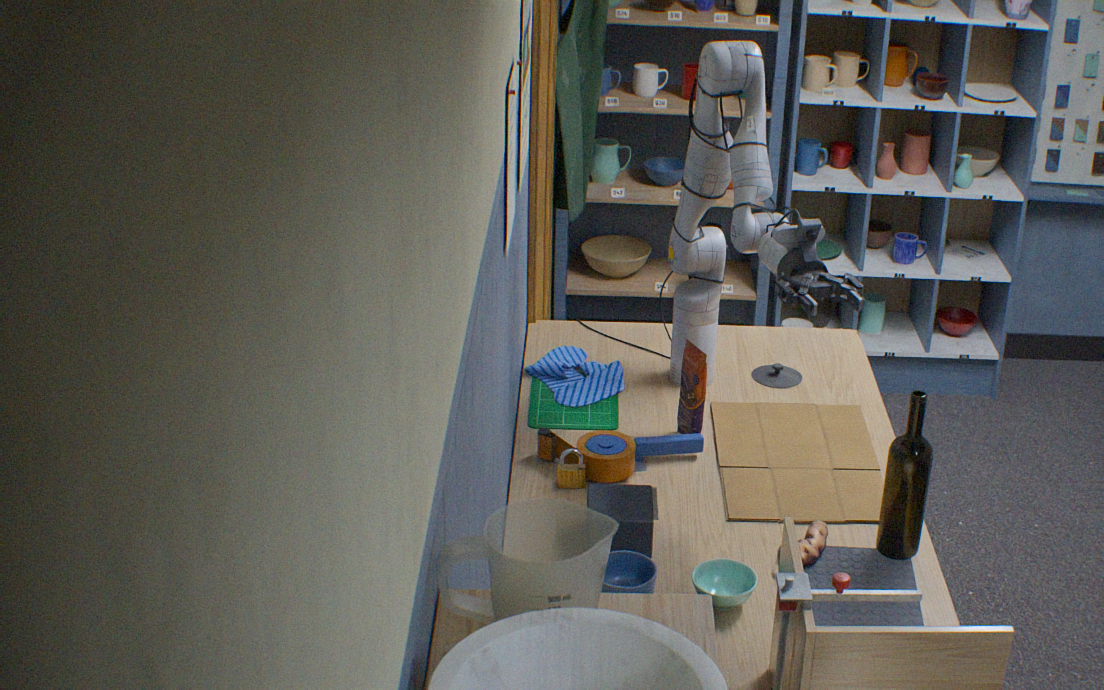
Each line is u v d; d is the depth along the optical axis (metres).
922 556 2.505
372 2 0.864
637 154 4.862
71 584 0.373
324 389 0.763
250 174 0.574
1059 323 5.282
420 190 1.164
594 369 3.015
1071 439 4.796
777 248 2.473
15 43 0.318
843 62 4.575
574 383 2.962
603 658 1.222
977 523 4.290
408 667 1.155
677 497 2.622
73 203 0.367
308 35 0.675
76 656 0.376
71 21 0.355
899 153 4.919
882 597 1.910
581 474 2.611
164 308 0.459
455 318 1.515
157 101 0.439
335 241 0.781
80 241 0.374
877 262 4.831
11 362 0.328
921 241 4.800
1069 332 5.300
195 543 0.505
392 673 1.056
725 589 2.361
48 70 0.341
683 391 2.772
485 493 2.038
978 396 5.027
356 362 0.869
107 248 0.398
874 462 2.769
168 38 0.445
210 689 0.525
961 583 4.005
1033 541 4.220
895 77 4.643
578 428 2.814
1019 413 4.936
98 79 0.380
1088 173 4.995
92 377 0.389
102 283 0.395
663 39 4.684
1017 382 5.147
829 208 4.994
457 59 1.418
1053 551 4.179
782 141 4.732
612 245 4.949
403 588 1.121
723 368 3.094
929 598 2.394
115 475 0.412
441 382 1.388
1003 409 4.954
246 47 0.553
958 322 5.094
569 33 4.065
